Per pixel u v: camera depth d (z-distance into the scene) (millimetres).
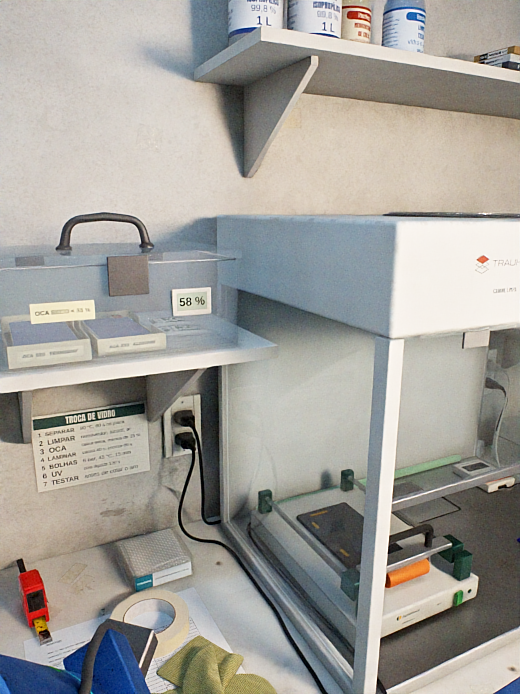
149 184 925
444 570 862
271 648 794
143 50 870
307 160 1046
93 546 1035
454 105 1105
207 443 1094
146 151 910
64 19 811
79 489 996
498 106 1107
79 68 836
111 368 641
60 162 855
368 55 761
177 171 941
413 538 947
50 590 911
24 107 815
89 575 951
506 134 1258
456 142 1198
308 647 796
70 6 810
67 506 993
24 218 851
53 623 838
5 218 839
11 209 840
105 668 342
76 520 1007
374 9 1034
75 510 1002
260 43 701
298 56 761
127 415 999
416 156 1158
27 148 830
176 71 901
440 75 859
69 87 836
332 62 791
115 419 991
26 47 798
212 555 1010
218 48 922
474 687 727
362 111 1075
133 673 349
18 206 843
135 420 1009
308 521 984
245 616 858
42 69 814
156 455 1050
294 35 706
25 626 830
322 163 1062
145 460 1037
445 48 1127
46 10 798
